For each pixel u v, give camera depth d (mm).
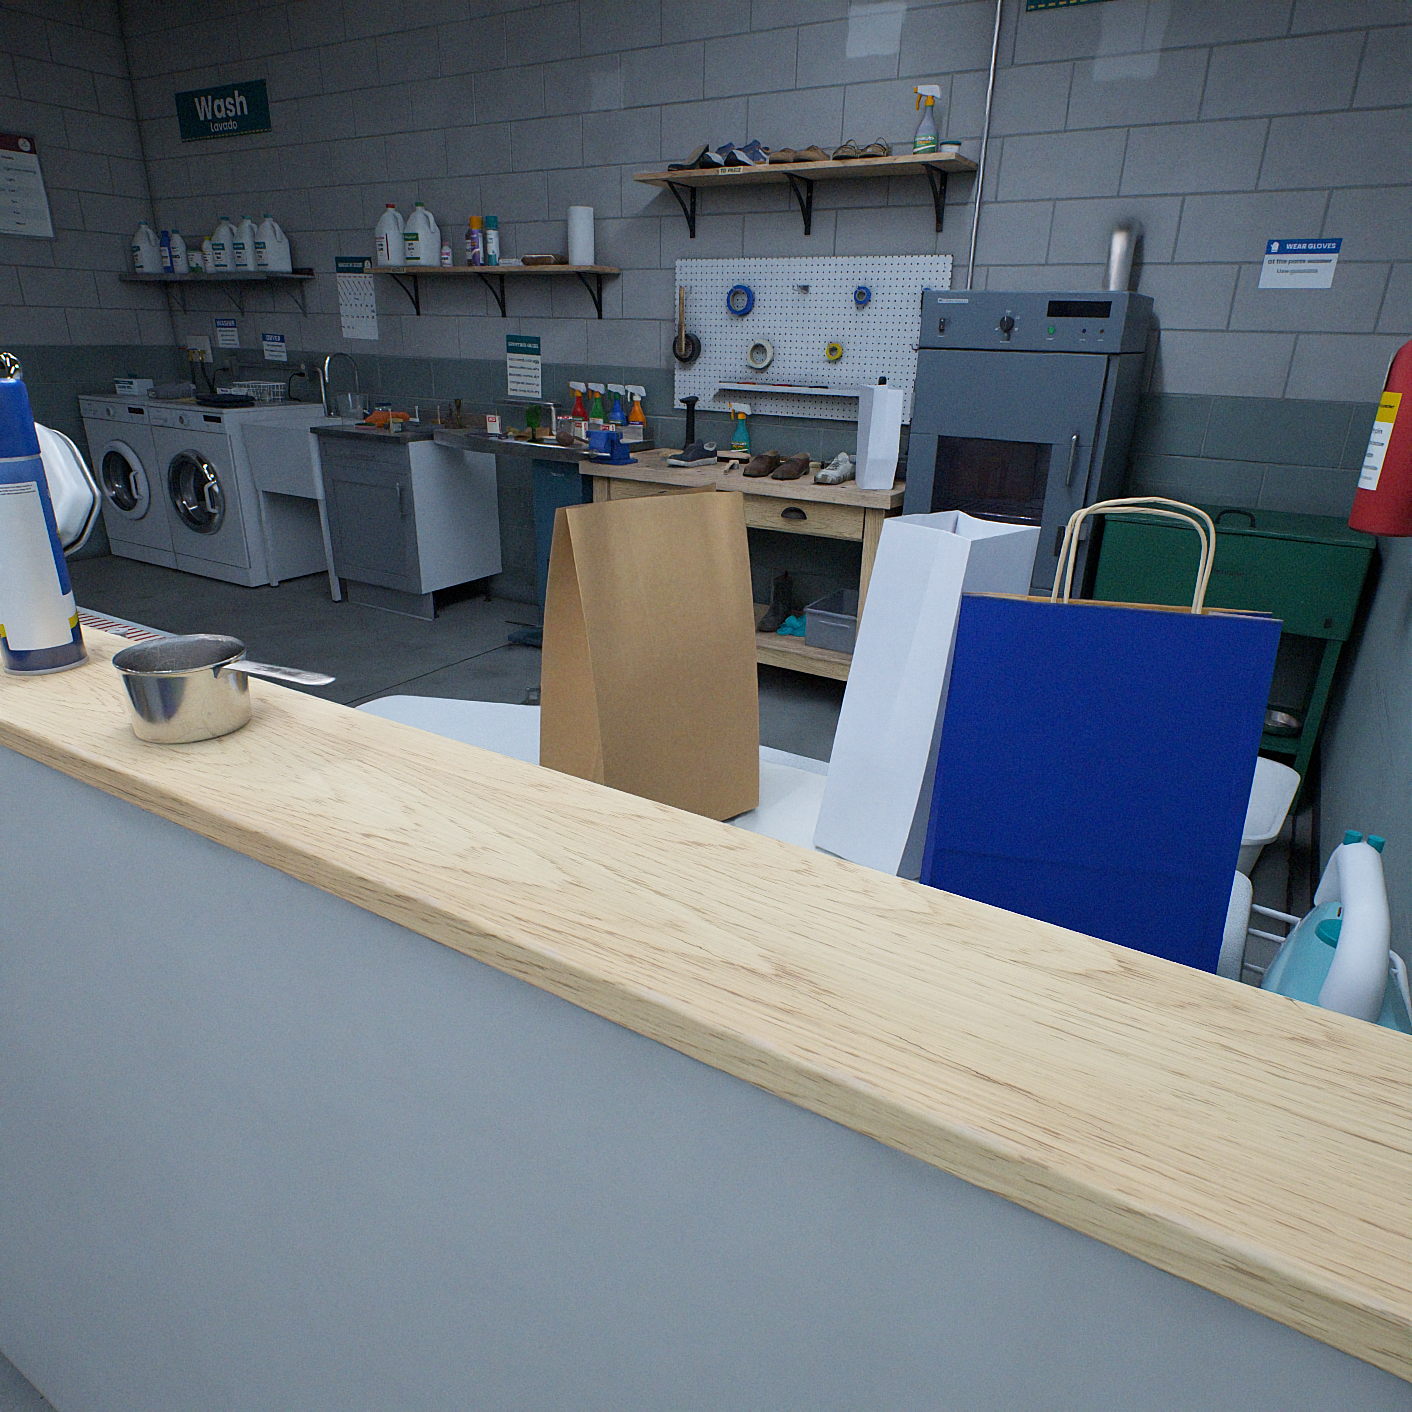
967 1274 376
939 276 3495
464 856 501
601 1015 421
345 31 4575
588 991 420
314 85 4769
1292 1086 360
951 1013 394
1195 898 777
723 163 3564
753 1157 420
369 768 597
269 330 5487
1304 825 2951
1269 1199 312
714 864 499
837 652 3654
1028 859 792
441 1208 577
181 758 604
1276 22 2819
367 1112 589
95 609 4810
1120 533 3008
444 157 4496
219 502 5084
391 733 649
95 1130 861
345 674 4011
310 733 645
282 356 5495
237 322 5609
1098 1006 400
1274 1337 315
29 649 729
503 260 4313
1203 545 726
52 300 5346
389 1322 664
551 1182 507
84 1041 806
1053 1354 366
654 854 508
